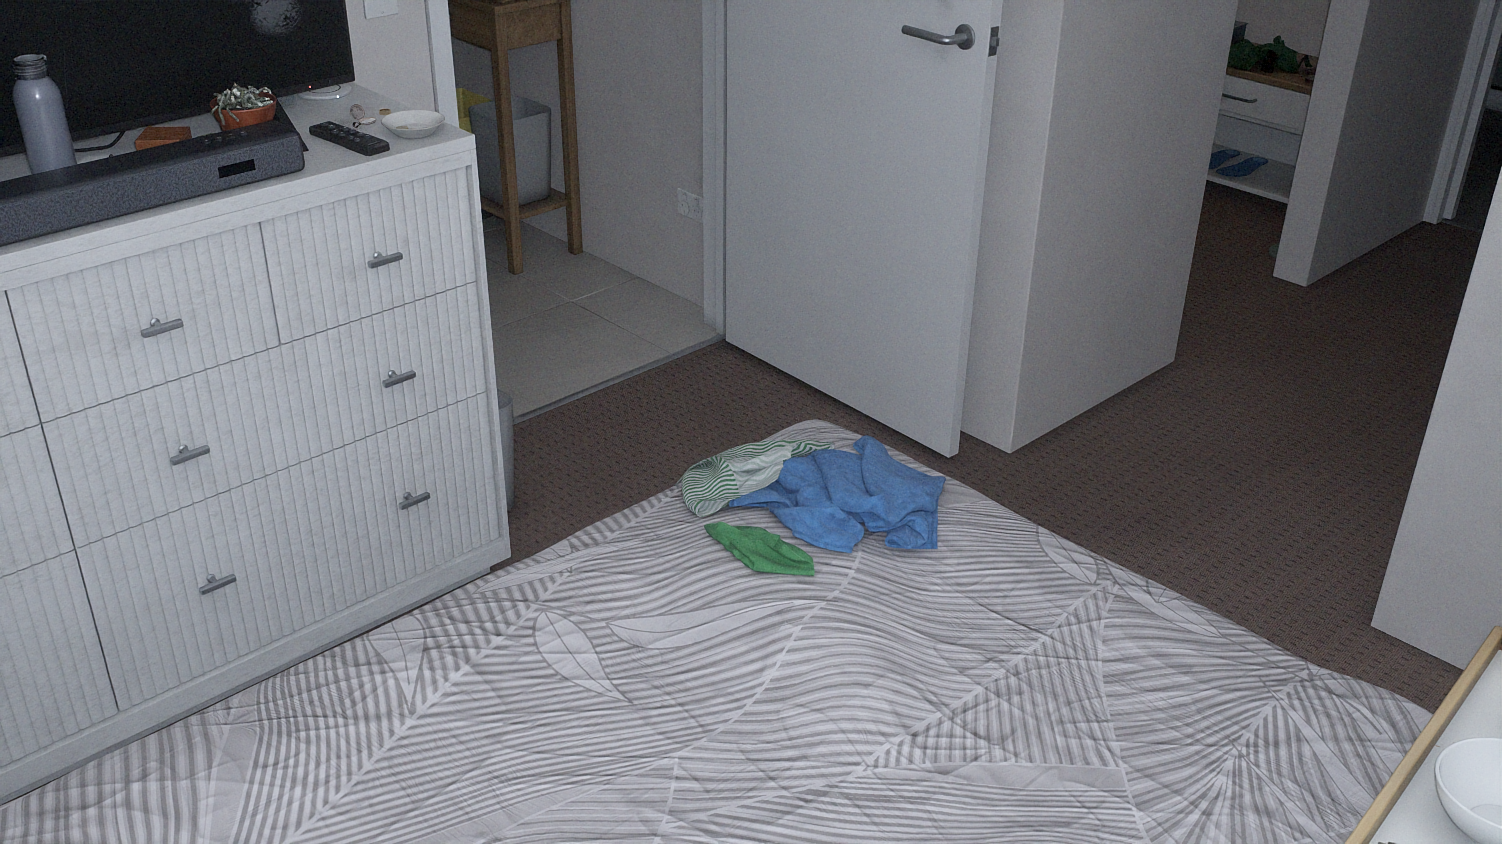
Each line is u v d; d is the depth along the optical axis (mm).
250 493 2496
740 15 3480
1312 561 3113
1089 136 3204
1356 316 4182
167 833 1576
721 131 3723
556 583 1966
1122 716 1766
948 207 3175
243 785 1629
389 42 2931
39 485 2226
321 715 1738
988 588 1981
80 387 2215
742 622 1852
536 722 1743
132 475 2330
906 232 3298
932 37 2964
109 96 2293
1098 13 3049
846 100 3304
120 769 1671
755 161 3616
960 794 1633
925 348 3376
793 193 3548
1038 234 3209
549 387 3738
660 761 1681
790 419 3613
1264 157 5158
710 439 3522
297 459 2537
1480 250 2507
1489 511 2656
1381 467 3455
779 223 3625
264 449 2483
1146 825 1603
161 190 2185
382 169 2423
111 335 2216
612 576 1976
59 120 2143
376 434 2639
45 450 2212
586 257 4468
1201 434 3578
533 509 3243
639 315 4117
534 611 1911
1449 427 2657
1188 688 1804
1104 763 1690
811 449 2214
